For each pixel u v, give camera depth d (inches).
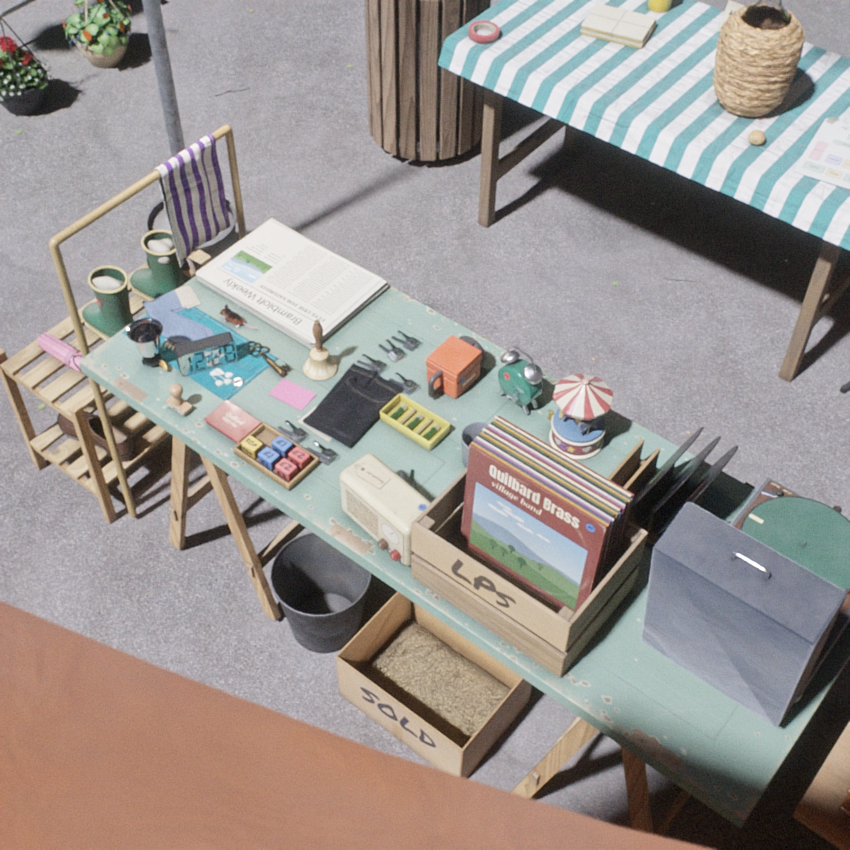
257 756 29.06
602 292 163.07
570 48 149.88
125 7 195.59
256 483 103.62
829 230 129.78
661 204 175.47
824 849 112.69
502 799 29.28
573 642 89.43
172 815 26.80
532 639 89.88
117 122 188.76
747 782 85.77
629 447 106.27
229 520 119.13
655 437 107.04
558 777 117.37
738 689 84.76
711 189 177.78
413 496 95.82
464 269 166.12
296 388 110.85
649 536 98.97
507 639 92.50
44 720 28.52
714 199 176.24
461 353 109.12
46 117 189.63
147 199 176.16
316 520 100.99
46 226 172.11
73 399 125.31
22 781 26.67
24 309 160.80
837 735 120.30
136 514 137.00
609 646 93.05
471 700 120.47
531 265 166.67
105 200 176.00
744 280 164.67
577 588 91.27
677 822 114.40
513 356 106.00
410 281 164.49
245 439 104.99
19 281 164.45
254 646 126.96
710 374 153.01
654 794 116.23
